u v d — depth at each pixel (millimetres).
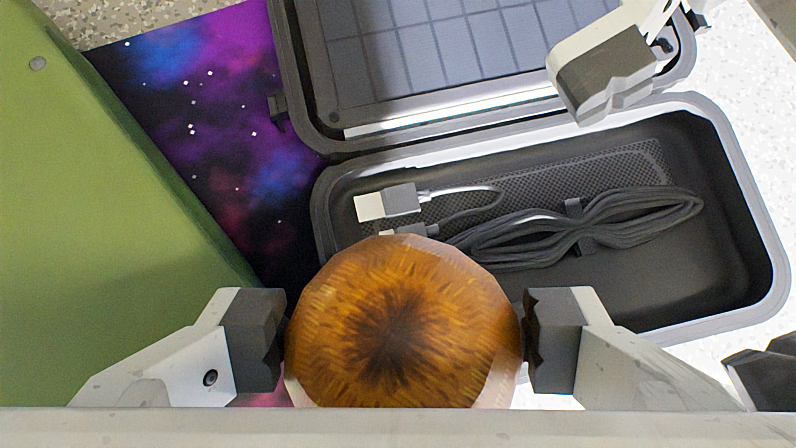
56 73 205
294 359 109
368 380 99
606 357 99
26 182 195
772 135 271
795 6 116
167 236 192
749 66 279
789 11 116
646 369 91
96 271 189
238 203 248
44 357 181
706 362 244
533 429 68
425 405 99
